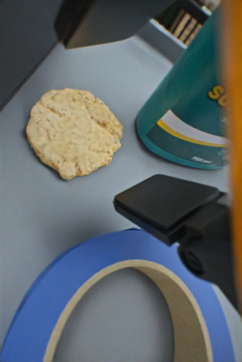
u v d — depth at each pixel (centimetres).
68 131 12.8
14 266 10.0
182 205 7.2
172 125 13.1
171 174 16.5
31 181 11.8
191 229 6.4
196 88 10.8
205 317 10.5
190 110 11.8
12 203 11.0
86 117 13.7
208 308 10.8
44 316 7.8
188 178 17.2
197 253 5.7
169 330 12.0
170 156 15.8
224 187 18.7
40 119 12.2
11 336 7.2
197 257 5.8
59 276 8.4
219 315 10.9
